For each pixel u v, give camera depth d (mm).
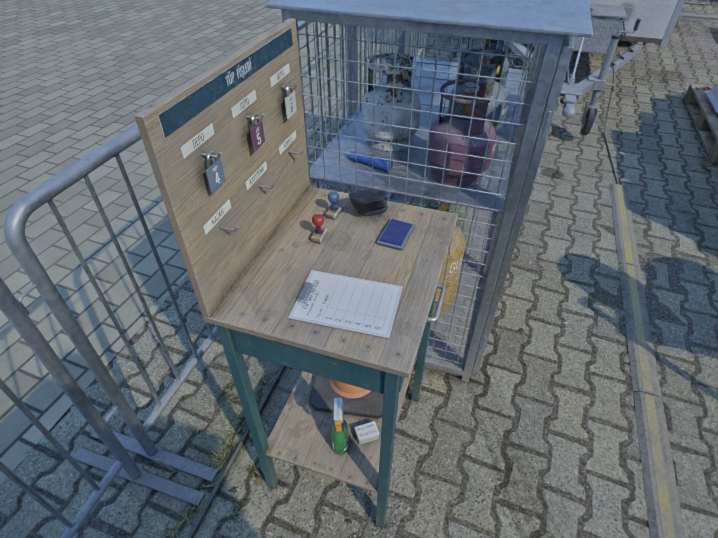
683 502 1610
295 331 985
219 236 979
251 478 1668
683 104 4062
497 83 1650
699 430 1809
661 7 3686
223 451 1742
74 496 1626
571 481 1662
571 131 3680
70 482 1657
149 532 1537
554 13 1107
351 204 1332
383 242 1189
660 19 3737
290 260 1153
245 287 1083
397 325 998
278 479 1669
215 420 1836
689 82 4437
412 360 930
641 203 2947
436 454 1734
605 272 2472
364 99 1621
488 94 1596
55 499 1619
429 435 1789
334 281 1091
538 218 2826
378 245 1196
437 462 1711
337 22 1180
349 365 1000
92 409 1365
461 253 1927
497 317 2238
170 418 1847
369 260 1153
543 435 1793
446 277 1952
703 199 2977
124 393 1926
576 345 2113
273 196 1183
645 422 1817
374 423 1506
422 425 1820
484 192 1373
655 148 3475
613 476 1674
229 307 1036
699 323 2209
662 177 3173
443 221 1272
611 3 3771
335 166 1483
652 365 2016
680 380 1974
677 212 2873
